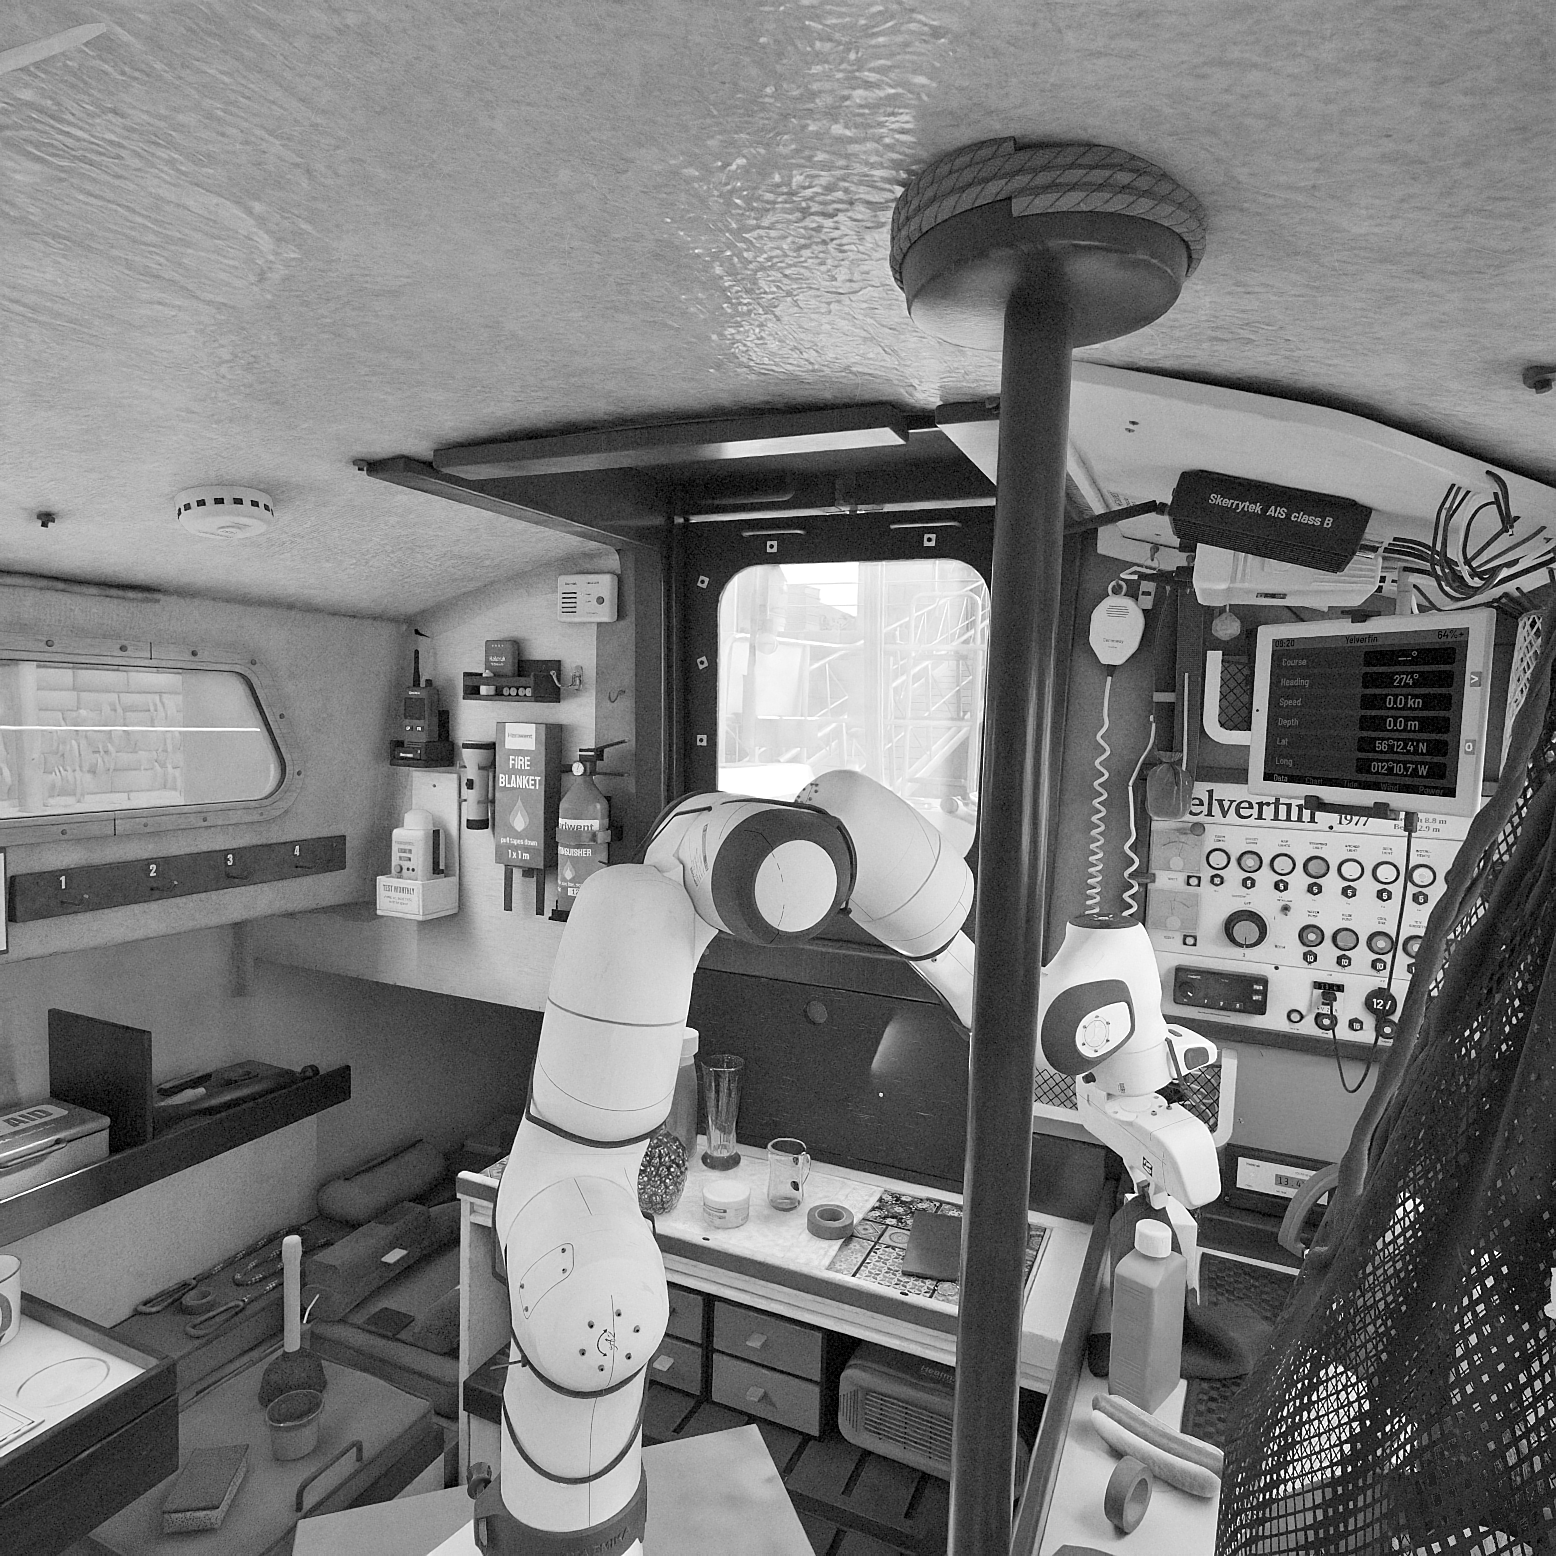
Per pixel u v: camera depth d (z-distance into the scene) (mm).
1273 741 1080
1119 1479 835
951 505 1510
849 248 585
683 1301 1463
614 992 736
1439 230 432
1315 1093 1298
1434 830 1220
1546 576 898
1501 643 1192
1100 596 1380
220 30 439
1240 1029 1312
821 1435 1384
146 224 628
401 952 1946
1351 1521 614
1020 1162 522
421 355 852
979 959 523
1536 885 341
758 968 1602
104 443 1012
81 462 1047
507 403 986
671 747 1672
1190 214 451
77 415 943
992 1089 520
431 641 1873
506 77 450
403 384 926
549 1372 682
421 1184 2112
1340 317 549
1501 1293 337
